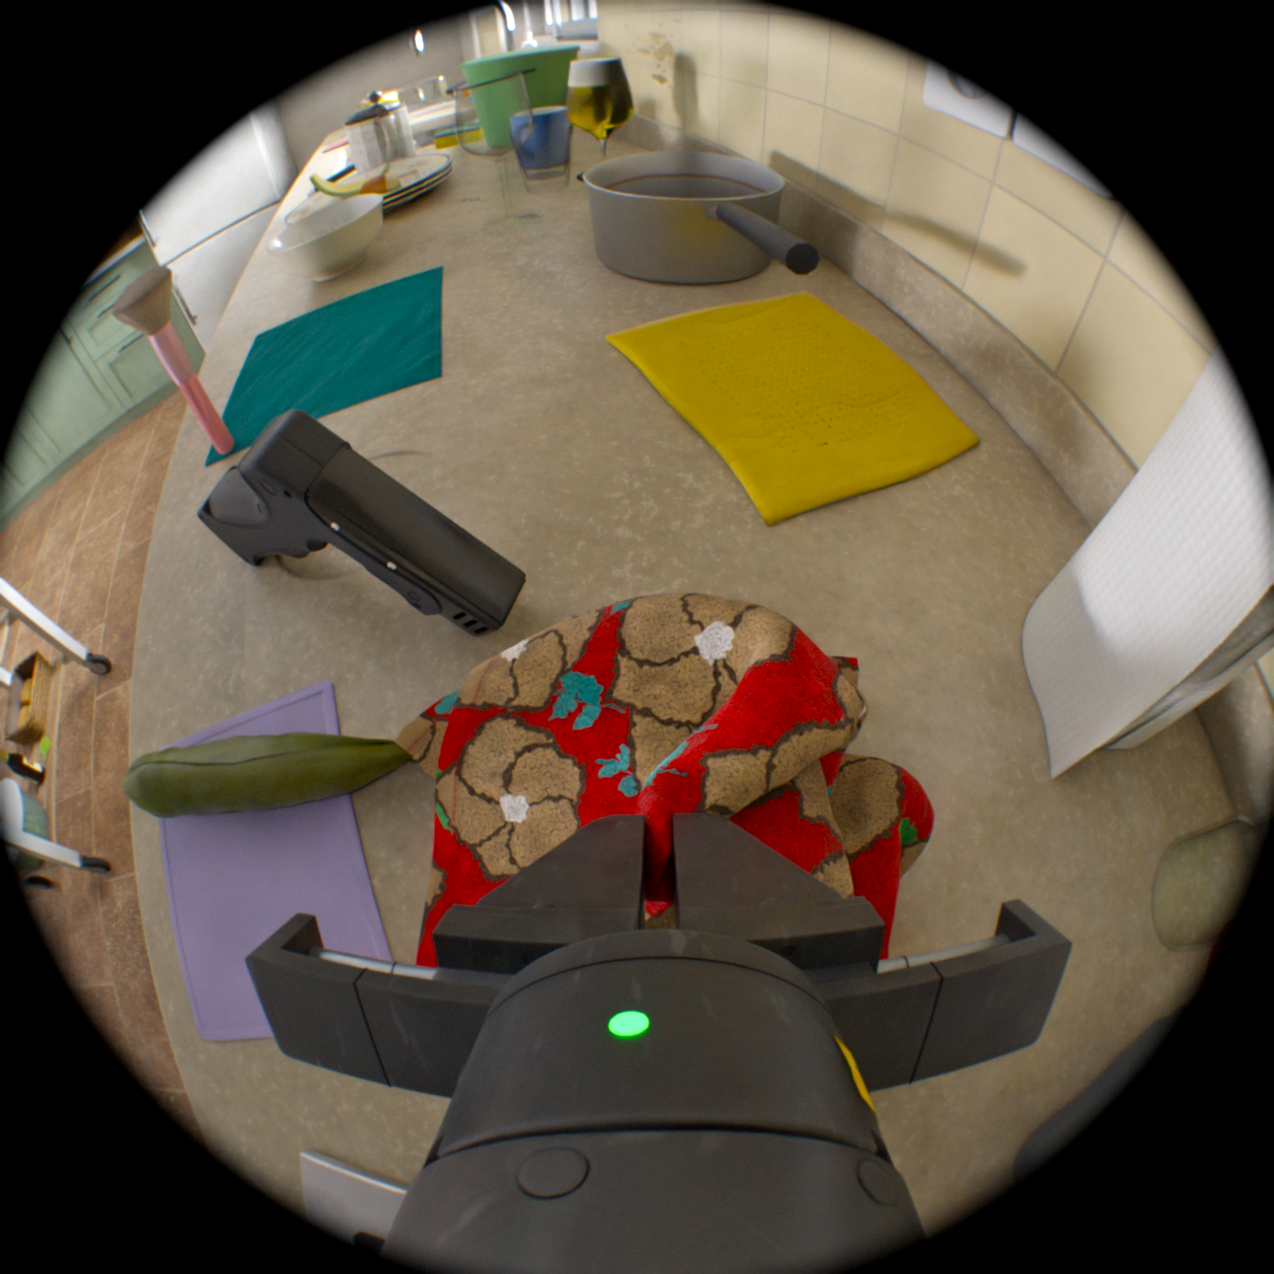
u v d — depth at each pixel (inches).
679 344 14.42
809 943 3.35
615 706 8.72
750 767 6.89
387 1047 3.07
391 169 24.75
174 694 10.54
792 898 4.39
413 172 24.12
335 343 16.23
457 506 12.32
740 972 2.56
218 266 60.82
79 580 60.13
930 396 13.40
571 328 15.32
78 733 48.50
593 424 13.27
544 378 14.22
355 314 17.09
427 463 13.01
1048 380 11.04
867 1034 2.94
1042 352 11.03
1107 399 9.64
